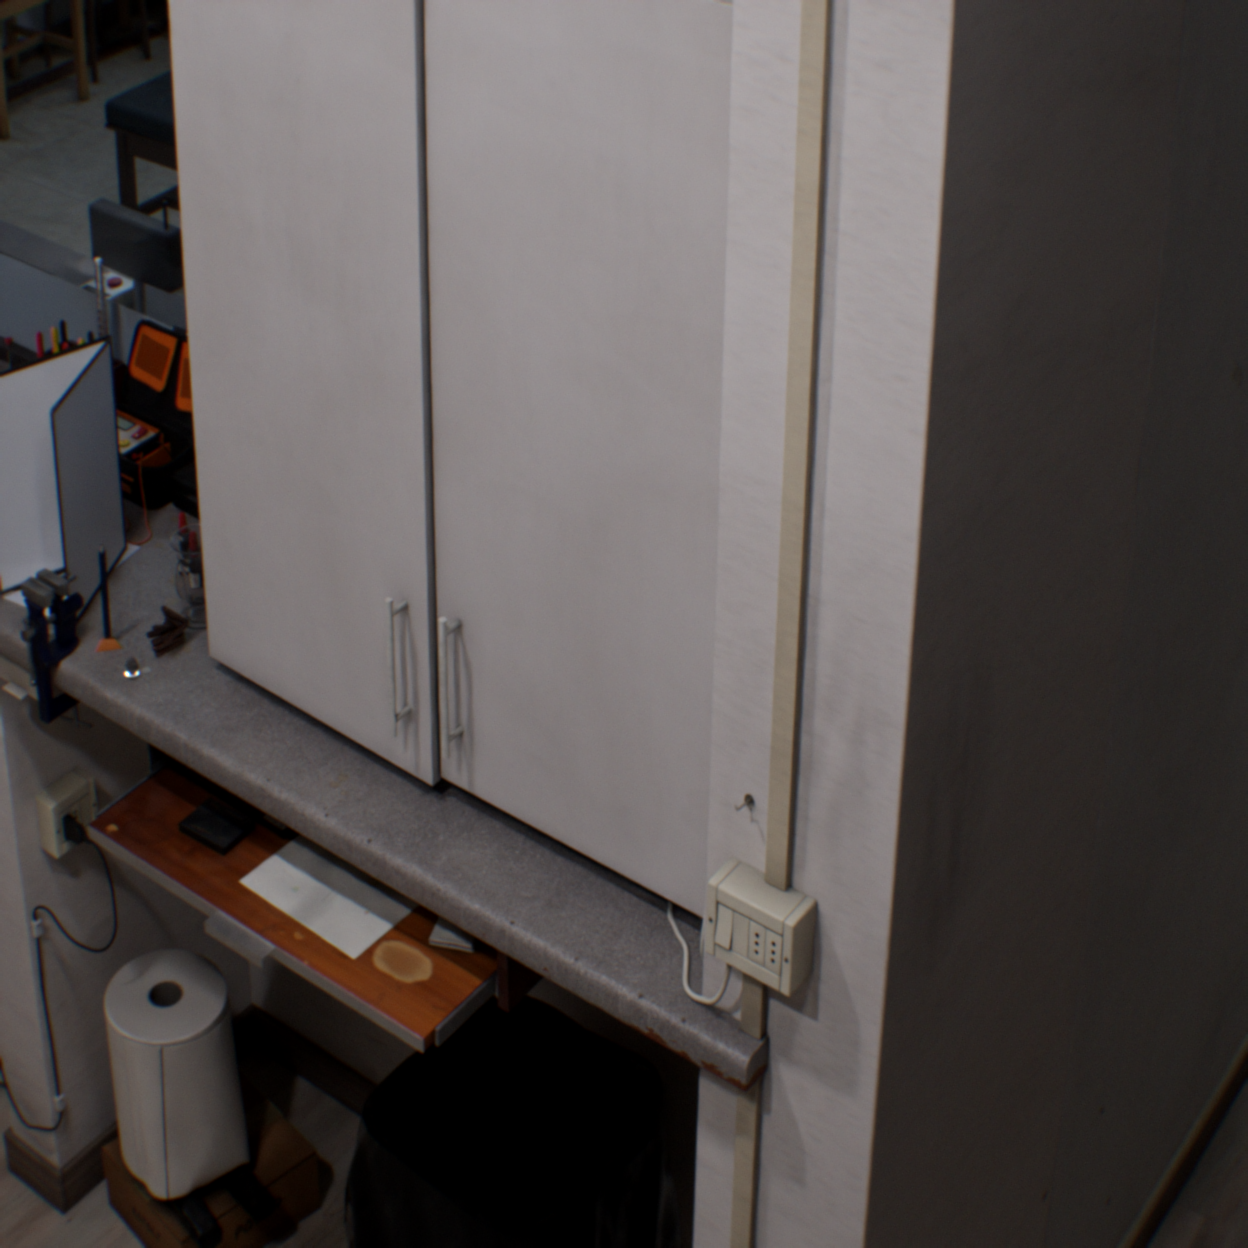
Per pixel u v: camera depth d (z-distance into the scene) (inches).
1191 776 130.62
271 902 118.36
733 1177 107.33
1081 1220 135.37
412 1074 131.37
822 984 100.25
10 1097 150.26
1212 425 117.55
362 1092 158.07
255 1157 149.50
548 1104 136.81
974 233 86.33
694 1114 137.81
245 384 115.69
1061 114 90.65
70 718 129.89
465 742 114.33
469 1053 135.35
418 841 114.29
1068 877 115.64
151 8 347.76
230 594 122.31
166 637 126.31
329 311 109.68
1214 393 116.53
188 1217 143.26
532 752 111.47
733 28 86.38
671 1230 131.70
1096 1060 128.86
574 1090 135.09
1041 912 113.37
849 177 85.38
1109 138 95.65
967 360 88.68
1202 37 102.45
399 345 107.24
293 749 120.29
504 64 98.02
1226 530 124.39
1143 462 109.50
